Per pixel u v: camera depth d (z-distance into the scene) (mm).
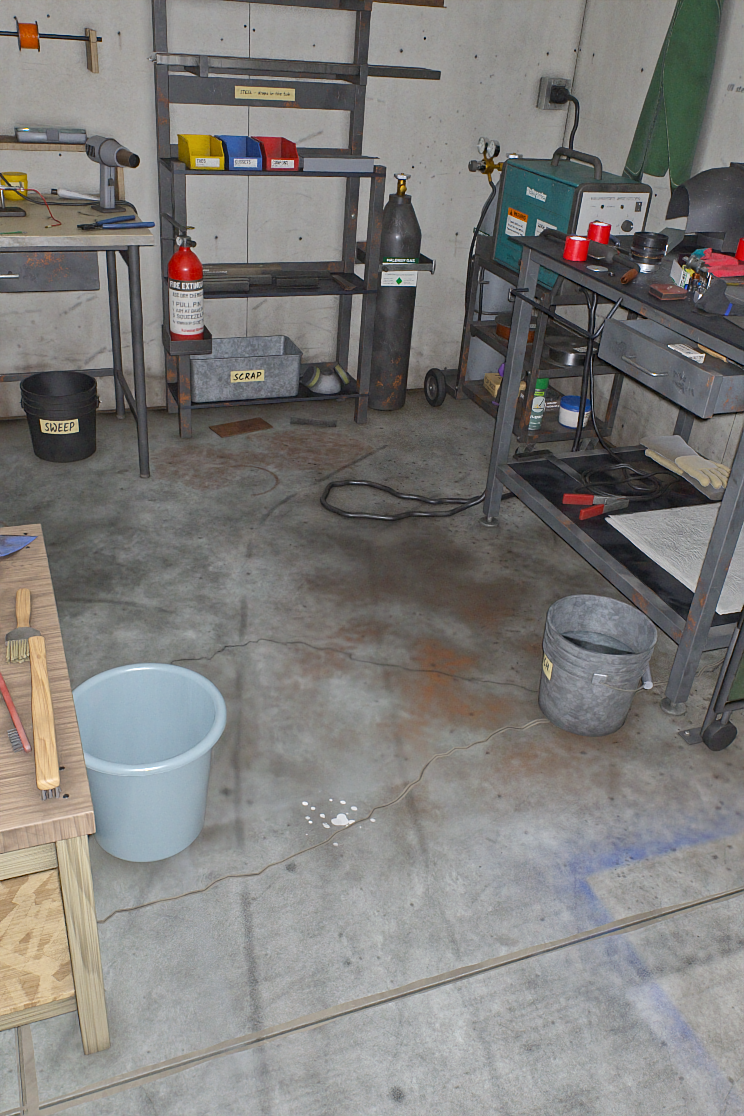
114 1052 1387
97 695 1710
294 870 1699
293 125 3169
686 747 2068
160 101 2941
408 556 2697
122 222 2715
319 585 2530
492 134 3433
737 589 2247
